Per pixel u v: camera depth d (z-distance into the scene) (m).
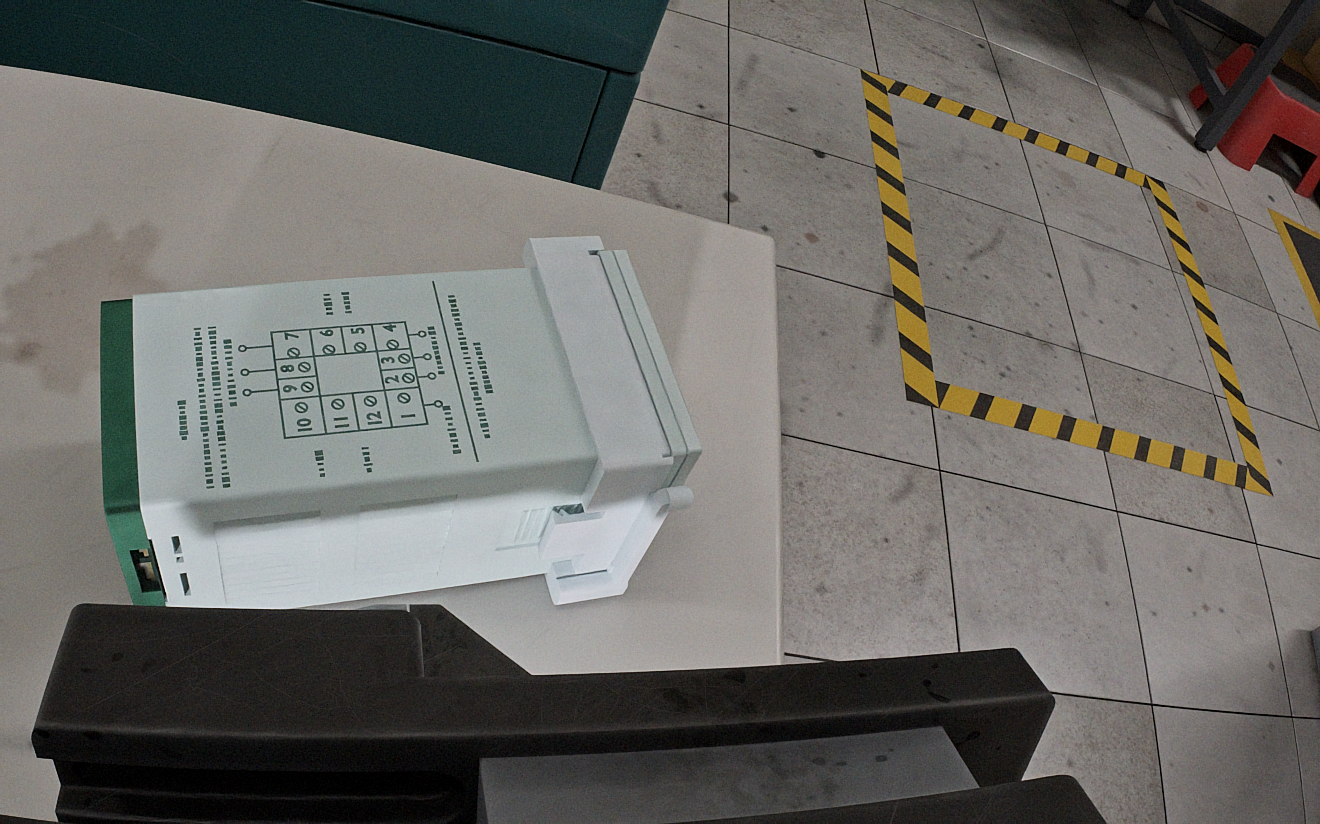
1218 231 2.001
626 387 0.190
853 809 0.075
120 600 0.187
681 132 1.630
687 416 0.189
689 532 0.233
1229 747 1.236
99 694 0.074
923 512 1.319
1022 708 0.090
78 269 0.227
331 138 0.274
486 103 0.372
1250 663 1.332
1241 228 2.052
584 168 0.395
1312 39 2.536
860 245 1.592
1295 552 1.501
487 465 0.174
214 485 0.158
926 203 1.710
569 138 0.383
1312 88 2.219
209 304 0.177
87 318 0.220
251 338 0.176
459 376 0.183
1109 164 1.997
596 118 0.376
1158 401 1.598
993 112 1.965
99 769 0.077
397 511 0.177
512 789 0.077
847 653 1.168
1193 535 1.444
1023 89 2.067
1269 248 2.046
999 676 0.092
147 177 0.248
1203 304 1.811
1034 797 0.078
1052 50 2.235
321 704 0.078
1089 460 1.467
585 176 0.398
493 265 0.263
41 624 0.179
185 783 0.079
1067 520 1.385
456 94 0.370
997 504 1.364
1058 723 1.188
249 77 0.366
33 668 0.173
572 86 0.365
